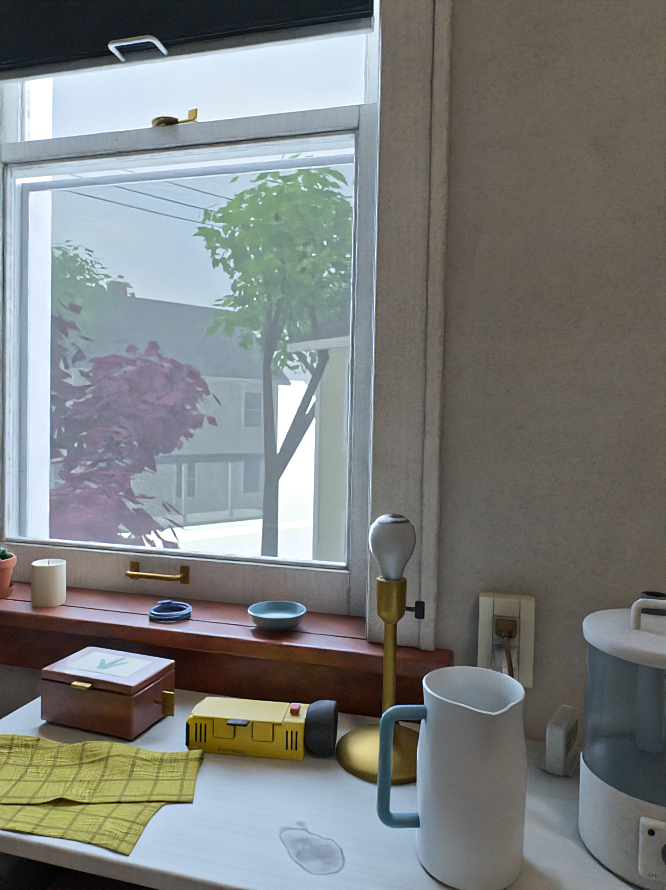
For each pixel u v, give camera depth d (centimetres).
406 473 92.3
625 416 86.3
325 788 74.8
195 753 78.8
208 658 101.3
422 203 90.9
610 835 61.4
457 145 91.3
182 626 100.2
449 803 58.7
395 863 62.4
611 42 85.7
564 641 89.0
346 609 108.0
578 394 87.8
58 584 109.5
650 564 85.9
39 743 81.4
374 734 82.7
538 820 69.6
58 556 122.7
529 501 89.8
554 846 65.4
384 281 92.5
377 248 92.7
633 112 85.2
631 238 85.6
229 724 80.0
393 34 91.4
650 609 67.8
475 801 57.9
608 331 86.6
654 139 84.6
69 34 108.7
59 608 108.1
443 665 87.5
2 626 111.5
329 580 108.6
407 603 92.7
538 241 88.7
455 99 91.2
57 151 120.8
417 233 91.2
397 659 89.2
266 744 80.9
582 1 86.6
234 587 113.2
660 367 85.0
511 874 59.3
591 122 86.6
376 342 93.0
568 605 88.7
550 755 78.6
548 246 88.4
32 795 71.9
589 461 87.6
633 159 85.3
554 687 89.4
